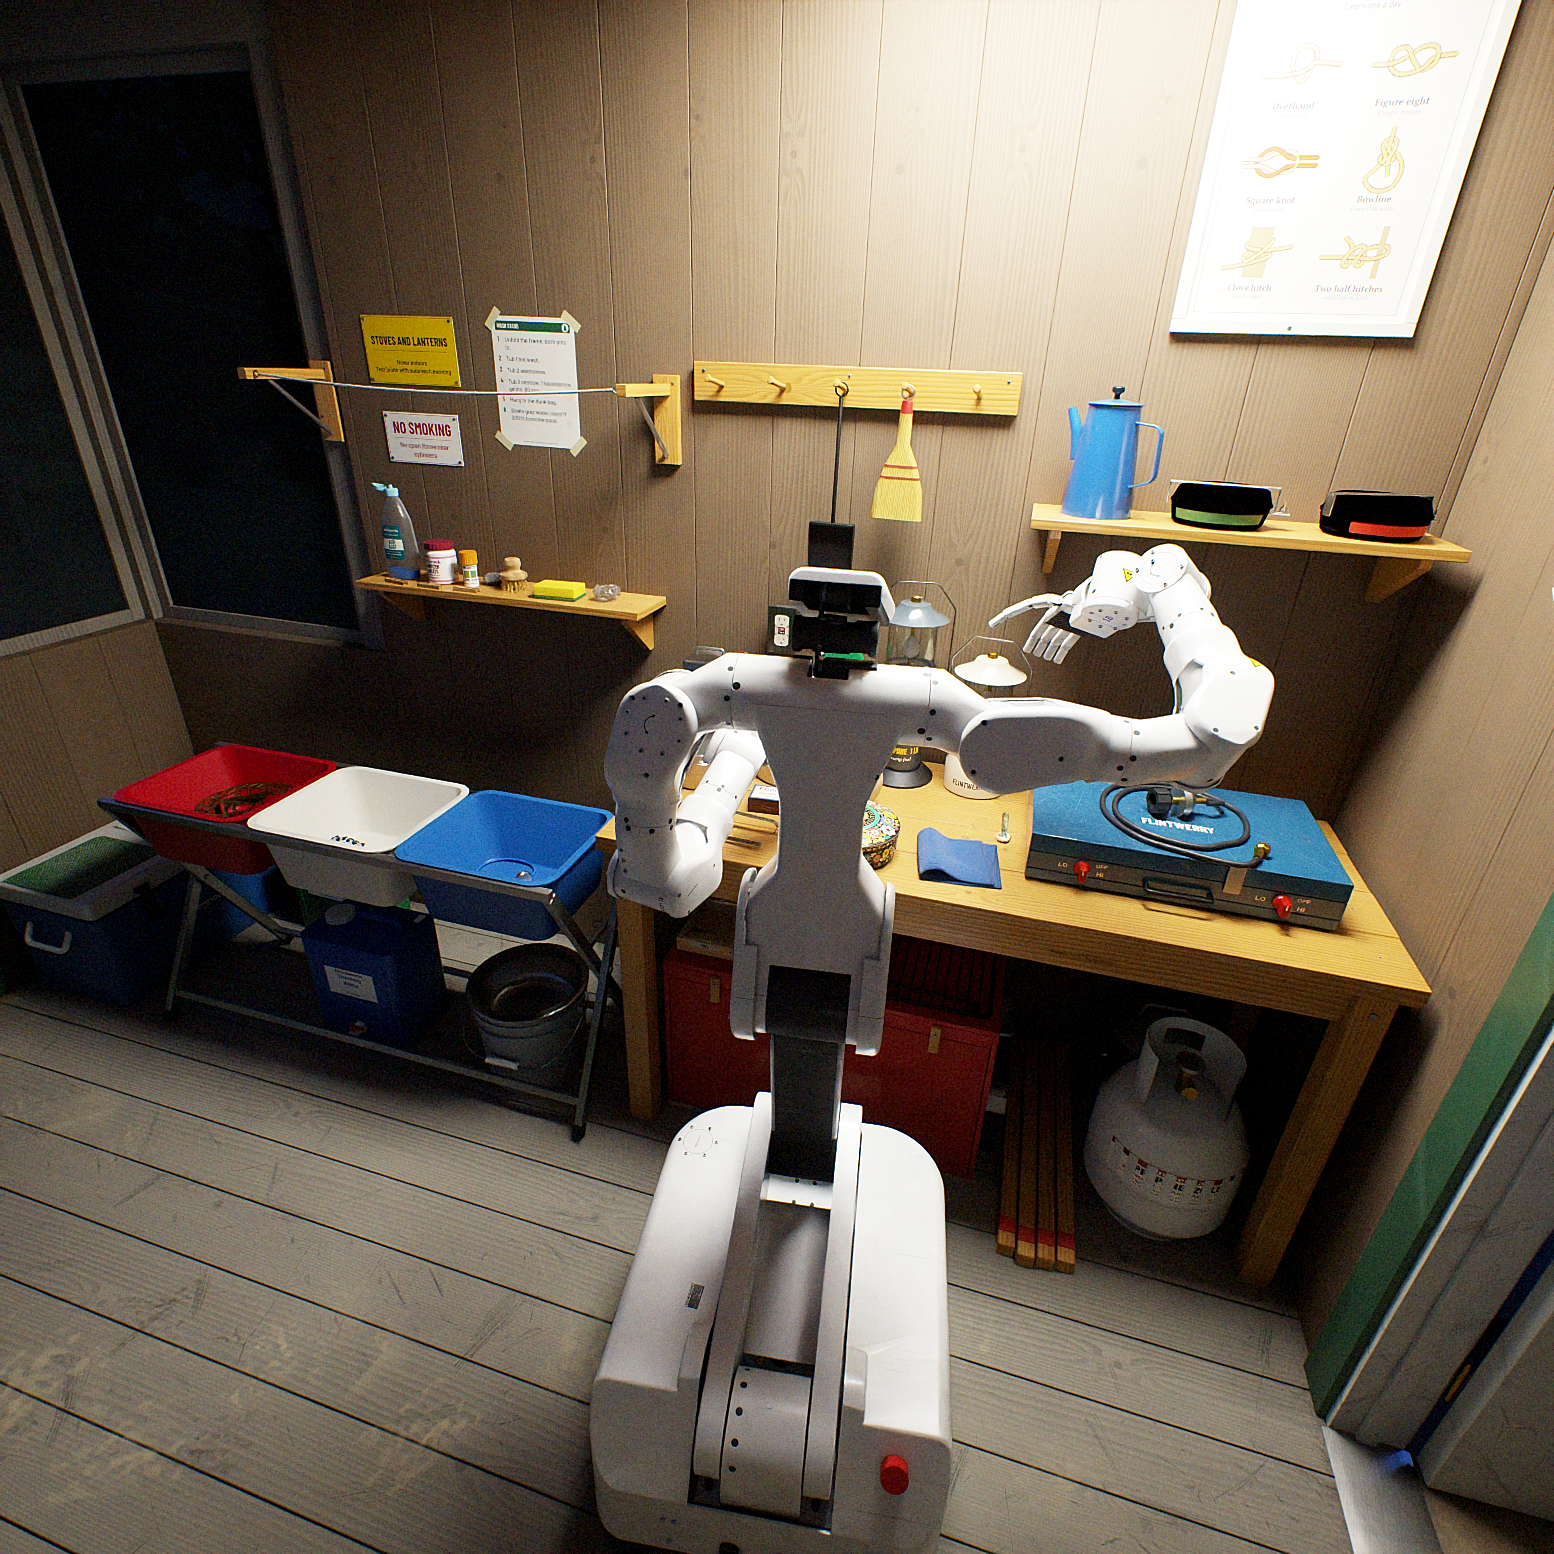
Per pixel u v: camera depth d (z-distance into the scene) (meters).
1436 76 1.335
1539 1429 1.297
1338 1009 1.438
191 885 2.292
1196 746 1.012
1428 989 1.341
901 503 1.767
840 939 1.142
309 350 2.115
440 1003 2.336
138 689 2.626
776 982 1.180
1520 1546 1.351
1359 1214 1.503
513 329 1.930
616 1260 1.731
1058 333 1.631
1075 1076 2.231
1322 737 1.803
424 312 1.973
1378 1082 1.509
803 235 1.685
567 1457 1.418
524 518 2.124
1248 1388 1.551
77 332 2.326
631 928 1.802
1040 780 1.004
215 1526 1.319
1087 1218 1.854
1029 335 1.646
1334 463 1.592
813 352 1.770
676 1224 1.403
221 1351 1.549
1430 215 1.405
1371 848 1.677
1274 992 1.459
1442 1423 1.394
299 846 1.861
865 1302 1.296
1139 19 1.411
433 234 1.892
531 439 2.029
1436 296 1.451
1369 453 1.570
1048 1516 1.366
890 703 1.029
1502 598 1.361
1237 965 1.411
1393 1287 1.346
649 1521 1.201
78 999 2.368
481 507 2.145
